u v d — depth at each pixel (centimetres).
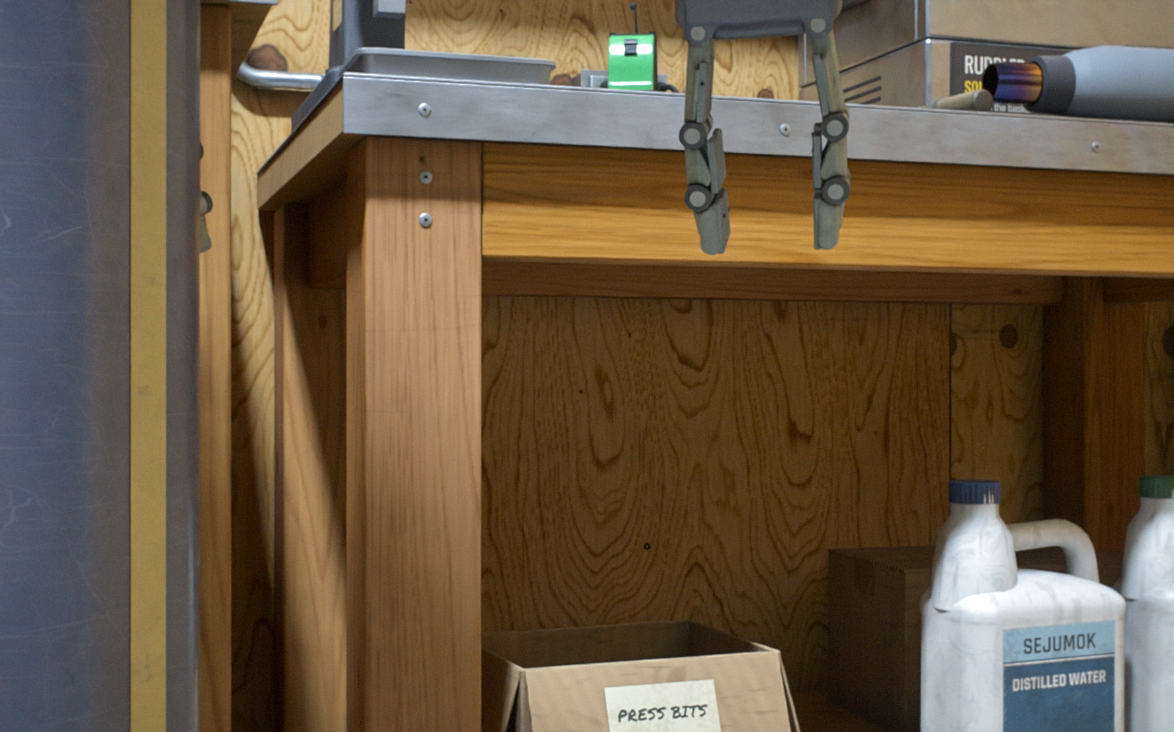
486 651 137.5
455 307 117.6
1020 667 140.6
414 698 116.7
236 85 169.2
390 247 116.1
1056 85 134.9
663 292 179.5
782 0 80.3
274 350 169.3
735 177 124.8
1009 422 199.8
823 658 191.6
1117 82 135.1
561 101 118.1
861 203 128.4
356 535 119.1
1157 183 137.5
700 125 83.1
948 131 128.6
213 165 108.1
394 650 116.2
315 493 162.6
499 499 178.6
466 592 118.0
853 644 175.4
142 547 53.1
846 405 192.5
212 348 108.1
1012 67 134.9
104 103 51.3
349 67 122.4
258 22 114.3
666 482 185.0
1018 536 145.4
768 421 189.2
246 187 169.6
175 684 55.0
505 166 118.8
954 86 157.6
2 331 49.3
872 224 128.7
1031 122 131.1
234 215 169.2
